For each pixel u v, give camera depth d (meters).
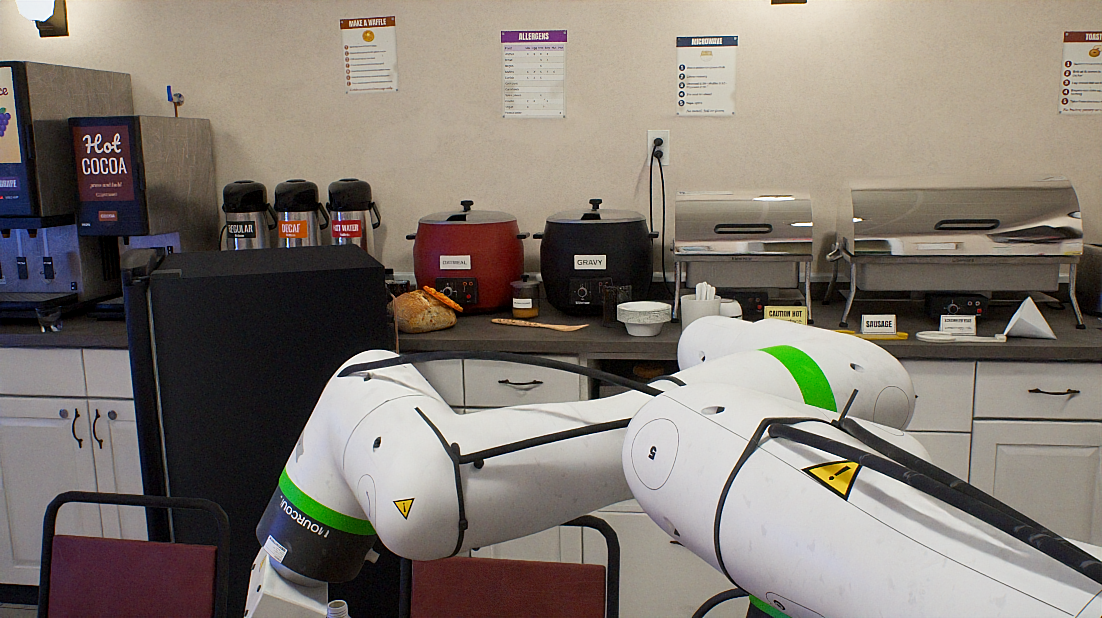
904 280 2.544
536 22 2.997
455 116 3.090
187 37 3.181
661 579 2.554
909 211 2.498
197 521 1.876
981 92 2.832
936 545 0.406
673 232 3.048
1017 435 2.343
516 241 2.856
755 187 2.711
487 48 3.035
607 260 2.701
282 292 1.857
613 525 2.547
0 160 2.700
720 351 1.013
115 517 2.782
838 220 2.826
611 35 2.969
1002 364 2.318
